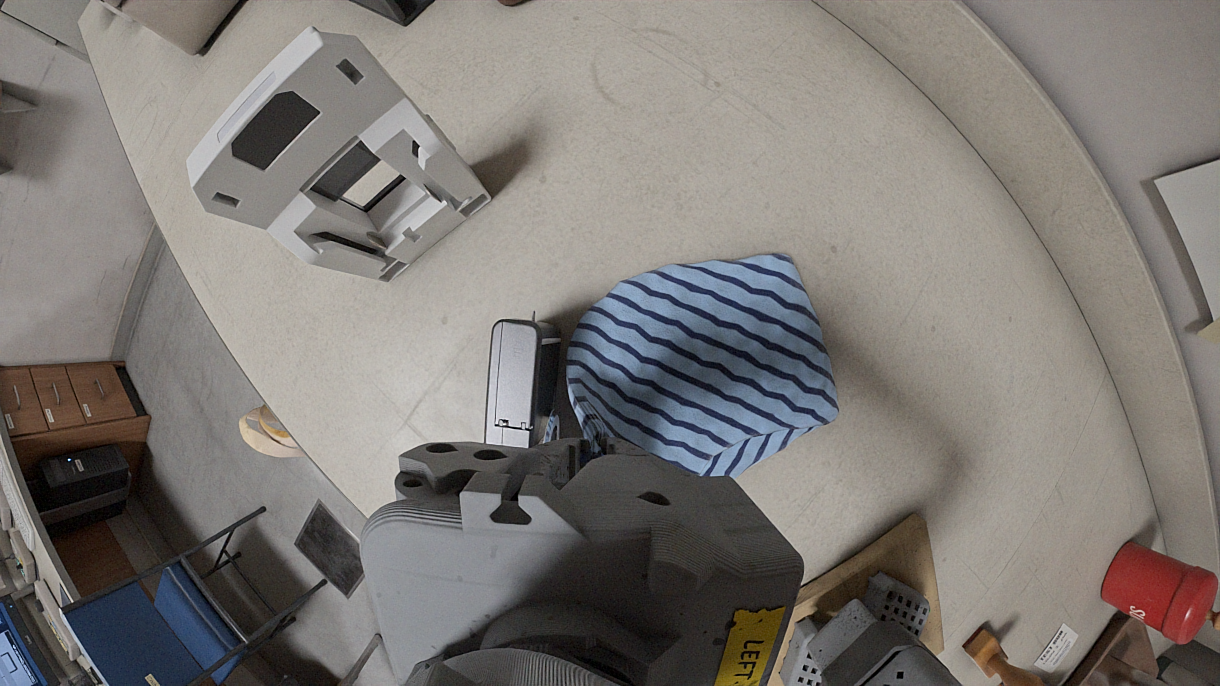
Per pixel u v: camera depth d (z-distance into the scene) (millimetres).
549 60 199
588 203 199
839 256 192
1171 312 106
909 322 189
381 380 207
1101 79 81
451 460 60
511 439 142
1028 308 182
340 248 146
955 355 187
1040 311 181
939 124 184
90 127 619
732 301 181
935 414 189
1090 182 117
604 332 184
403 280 205
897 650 104
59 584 459
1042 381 181
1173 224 83
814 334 173
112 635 409
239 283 213
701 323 184
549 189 200
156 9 146
